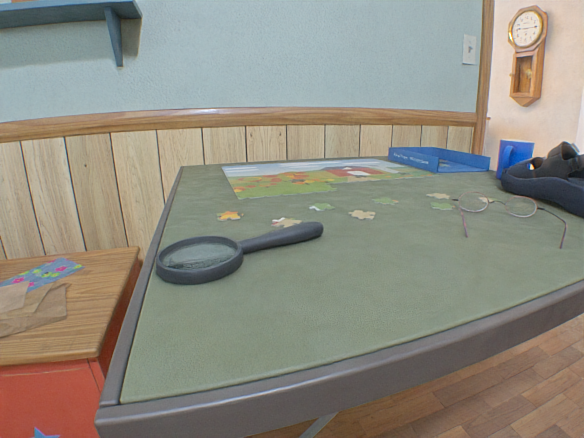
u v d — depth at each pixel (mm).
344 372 171
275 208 479
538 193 510
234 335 200
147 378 161
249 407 156
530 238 352
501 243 340
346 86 1034
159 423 142
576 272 266
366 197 541
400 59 1064
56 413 502
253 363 176
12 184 799
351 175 727
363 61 1026
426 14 1043
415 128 1164
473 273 275
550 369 990
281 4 895
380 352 185
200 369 170
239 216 436
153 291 250
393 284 261
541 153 2068
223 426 154
